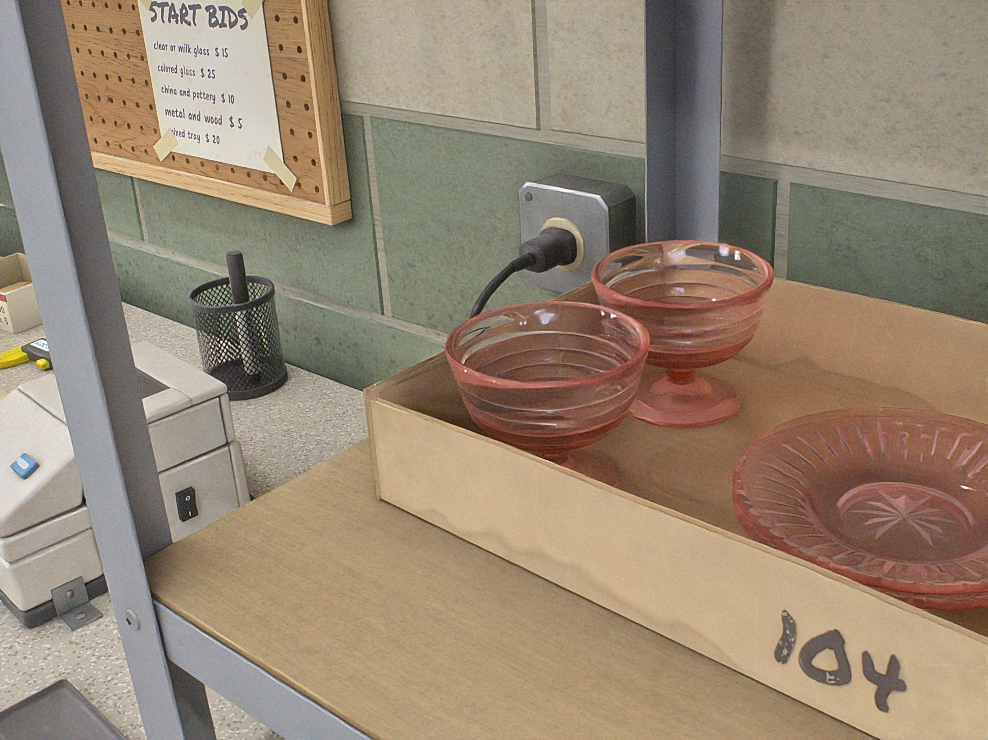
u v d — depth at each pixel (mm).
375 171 1046
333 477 579
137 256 1381
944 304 729
